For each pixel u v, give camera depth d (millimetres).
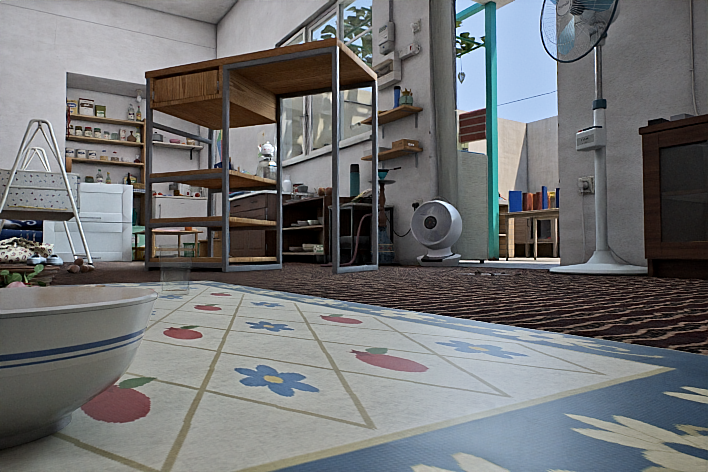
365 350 466
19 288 335
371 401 309
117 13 6452
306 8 4876
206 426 265
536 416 280
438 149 3406
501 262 4179
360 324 636
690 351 464
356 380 358
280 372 383
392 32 3700
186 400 311
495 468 213
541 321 664
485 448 234
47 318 212
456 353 453
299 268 2819
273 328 604
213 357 439
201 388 339
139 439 247
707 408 292
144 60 6615
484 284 1410
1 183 3209
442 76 3349
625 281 1529
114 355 249
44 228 4796
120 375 267
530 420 273
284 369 393
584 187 2409
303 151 4972
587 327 611
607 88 2351
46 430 251
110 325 239
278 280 1638
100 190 4993
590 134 2031
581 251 2448
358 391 331
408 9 3579
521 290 1190
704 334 557
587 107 2433
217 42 7106
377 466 215
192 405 301
